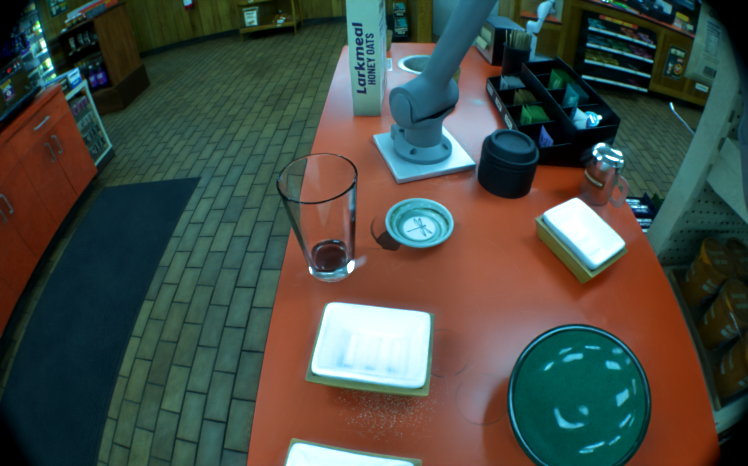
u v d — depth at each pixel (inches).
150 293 60.63
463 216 21.95
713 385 14.05
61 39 101.75
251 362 51.68
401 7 146.71
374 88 28.66
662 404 12.53
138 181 85.91
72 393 44.96
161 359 51.44
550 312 17.04
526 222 21.41
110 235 71.79
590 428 12.35
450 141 26.67
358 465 11.34
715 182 14.71
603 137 22.96
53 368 47.72
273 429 13.79
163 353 52.22
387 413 14.25
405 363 14.87
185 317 57.14
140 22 167.51
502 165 21.48
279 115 102.95
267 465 12.66
